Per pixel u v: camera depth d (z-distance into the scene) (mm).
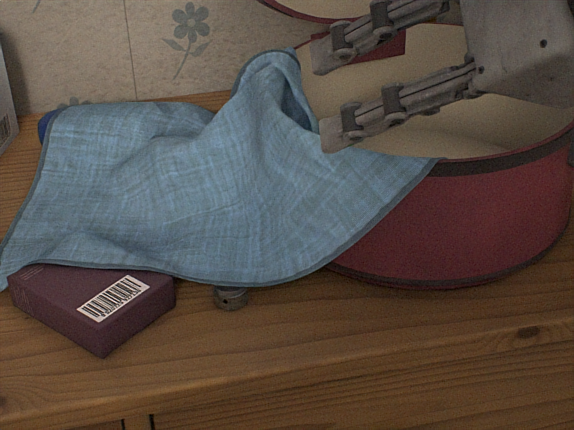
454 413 695
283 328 647
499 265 667
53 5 908
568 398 715
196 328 650
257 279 663
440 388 677
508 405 704
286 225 670
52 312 638
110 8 922
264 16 962
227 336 641
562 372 696
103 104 865
